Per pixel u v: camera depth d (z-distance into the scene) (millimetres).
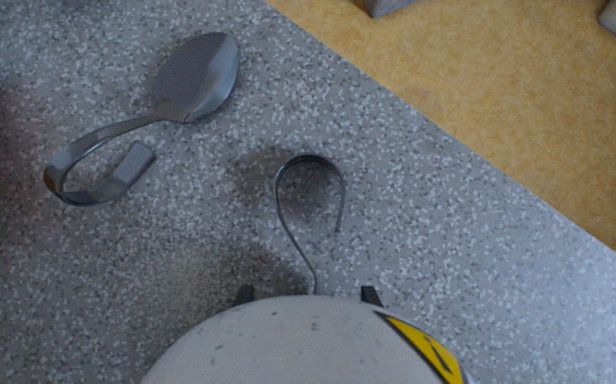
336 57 161
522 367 145
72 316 150
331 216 153
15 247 154
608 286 148
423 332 52
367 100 159
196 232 153
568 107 1073
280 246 152
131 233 154
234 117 159
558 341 146
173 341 149
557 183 1049
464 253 151
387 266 151
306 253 152
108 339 149
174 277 151
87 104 160
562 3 1110
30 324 150
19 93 162
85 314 150
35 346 149
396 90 1087
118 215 155
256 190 155
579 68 1086
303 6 1122
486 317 148
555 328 147
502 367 145
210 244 153
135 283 151
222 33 156
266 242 152
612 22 1067
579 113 1071
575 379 145
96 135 122
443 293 149
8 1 167
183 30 164
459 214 153
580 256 150
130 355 148
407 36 1106
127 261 152
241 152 157
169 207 155
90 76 162
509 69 1089
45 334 150
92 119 160
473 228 152
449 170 155
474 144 1065
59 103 161
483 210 153
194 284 151
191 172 156
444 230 152
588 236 151
